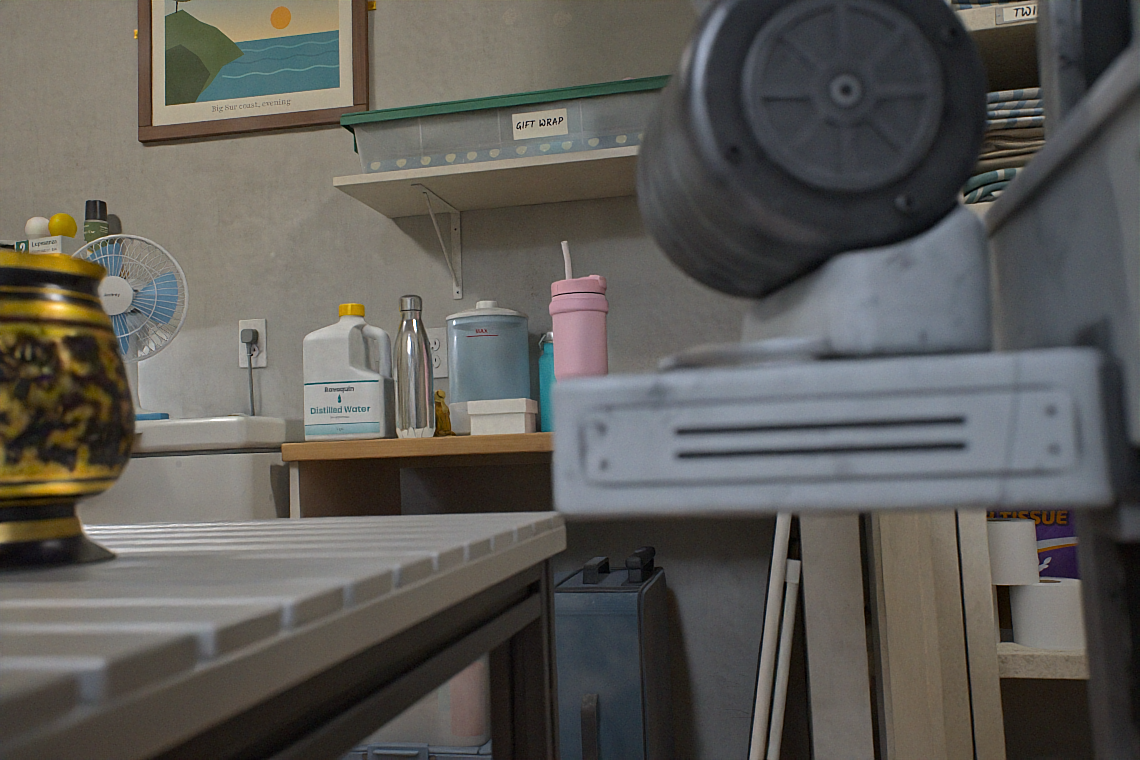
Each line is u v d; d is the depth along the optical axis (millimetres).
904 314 338
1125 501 297
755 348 355
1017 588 1575
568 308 1685
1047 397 305
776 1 356
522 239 2182
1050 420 305
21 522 546
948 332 345
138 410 2005
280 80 2329
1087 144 315
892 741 1381
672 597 2058
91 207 2353
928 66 356
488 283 2193
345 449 1683
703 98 352
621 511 334
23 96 2496
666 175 395
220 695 331
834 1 355
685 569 2056
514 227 2188
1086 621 446
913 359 320
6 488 526
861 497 317
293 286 2298
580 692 1622
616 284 2129
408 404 1712
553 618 835
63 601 407
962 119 358
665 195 407
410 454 1657
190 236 2366
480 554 615
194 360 2342
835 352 344
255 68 2346
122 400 576
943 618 1080
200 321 2345
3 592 445
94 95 2451
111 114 2436
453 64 2246
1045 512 1788
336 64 2300
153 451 1691
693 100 352
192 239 2365
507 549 675
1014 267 414
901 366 317
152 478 1684
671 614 2056
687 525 2061
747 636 2019
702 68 352
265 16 2349
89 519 1706
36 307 544
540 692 793
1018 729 1898
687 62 356
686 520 2062
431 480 2192
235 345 2321
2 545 538
